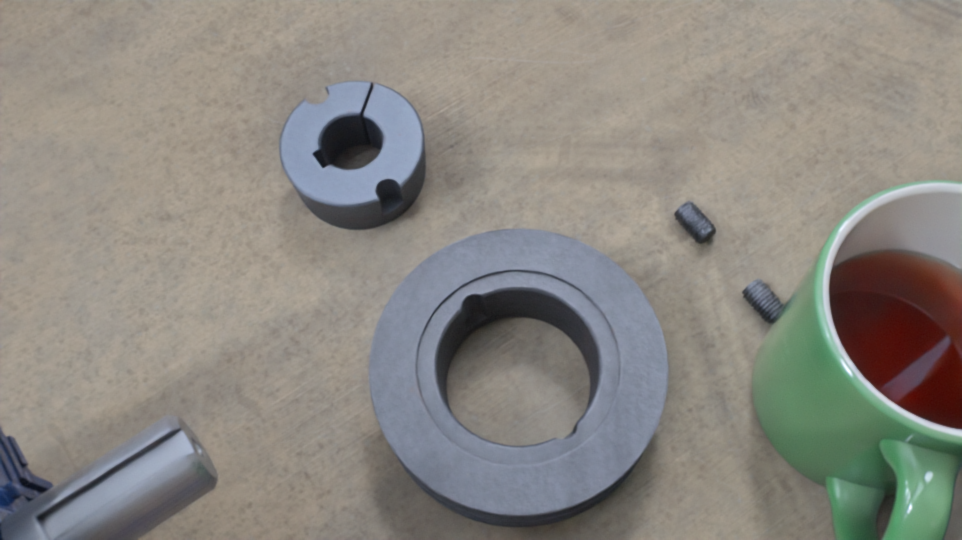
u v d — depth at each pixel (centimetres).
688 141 39.9
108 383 36.5
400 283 37.7
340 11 43.0
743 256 37.8
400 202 38.1
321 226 38.8
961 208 28.8
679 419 35.3
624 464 31.9
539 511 31.4
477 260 35.0
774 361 31.7
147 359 36.8
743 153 39.6
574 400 35.7
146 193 39.6
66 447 35.5
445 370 35.6
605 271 34.7
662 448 34.9
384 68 41.7
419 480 33.2
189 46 42.5
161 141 40.6
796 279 37.4
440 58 41.8
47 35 42.9
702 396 35.6
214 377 36.4
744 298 37.1
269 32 42.6
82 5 43.5
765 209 38.6
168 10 43.3
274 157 40.1
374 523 34.2
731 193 38.9
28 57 42.5
